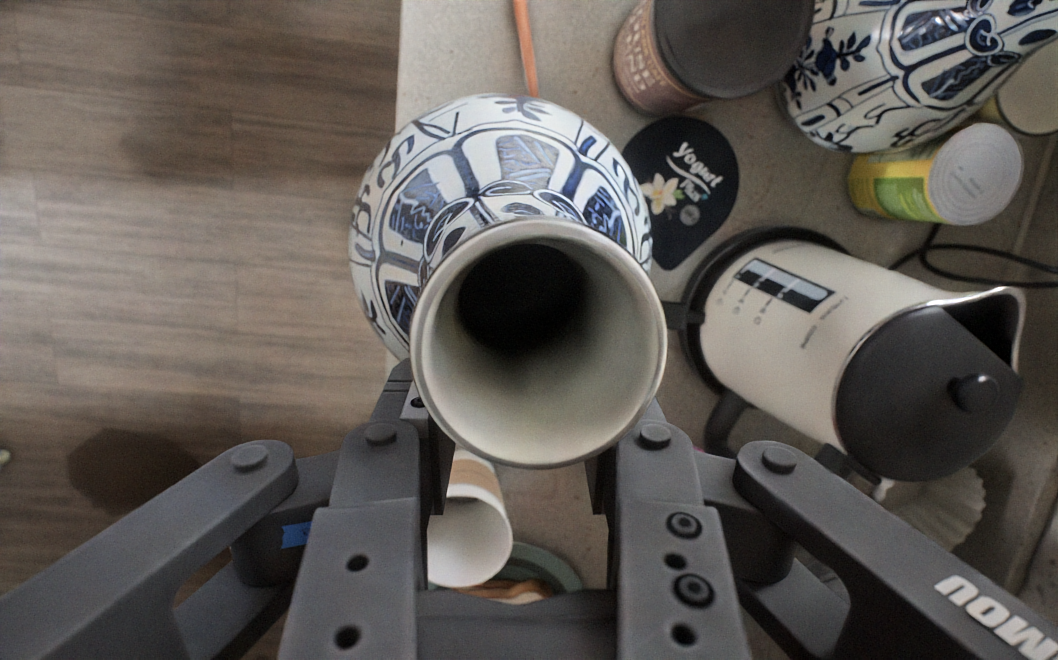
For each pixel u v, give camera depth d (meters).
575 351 0.111
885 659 0.067
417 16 0.456
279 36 1.256
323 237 1.378
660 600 0.056
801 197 0.519
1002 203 0.430
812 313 0.377
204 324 1.411
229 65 1.264
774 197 0.517
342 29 1.262
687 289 0.524
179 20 1.233
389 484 0.079
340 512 0.067
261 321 1.420
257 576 0.084
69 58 1.236
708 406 0.568
